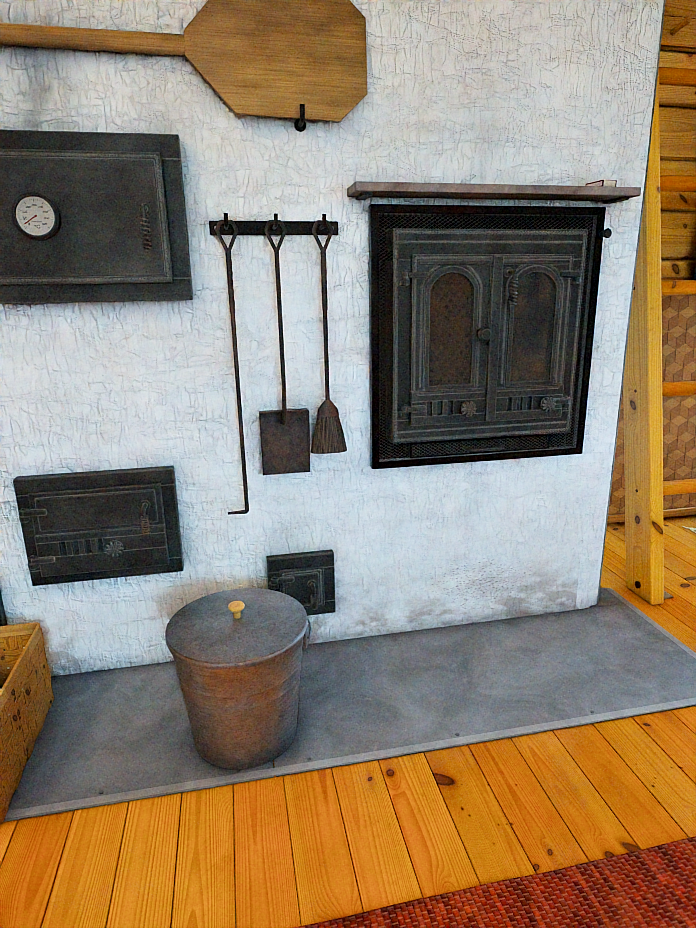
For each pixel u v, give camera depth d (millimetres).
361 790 1125
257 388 1376
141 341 1301
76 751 1225
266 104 1195
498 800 1098
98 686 1428
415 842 1017
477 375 1422
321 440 1377
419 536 1568
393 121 1276
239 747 1150
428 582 1613
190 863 986
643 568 1778
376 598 1593
